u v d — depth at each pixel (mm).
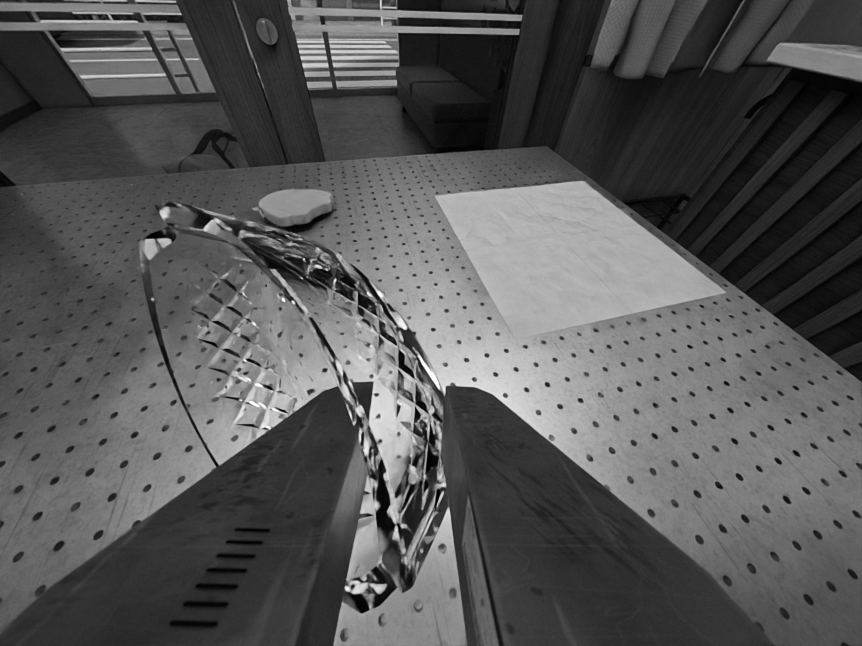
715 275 432
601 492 55
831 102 524
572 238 480
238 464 57
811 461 262
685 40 712
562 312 371
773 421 286
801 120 573
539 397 294
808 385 315
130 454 245
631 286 408
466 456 62
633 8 571
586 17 683
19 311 339
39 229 443
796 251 605
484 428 73
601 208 549
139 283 376
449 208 527
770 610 197
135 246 424
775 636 189
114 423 261
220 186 549
